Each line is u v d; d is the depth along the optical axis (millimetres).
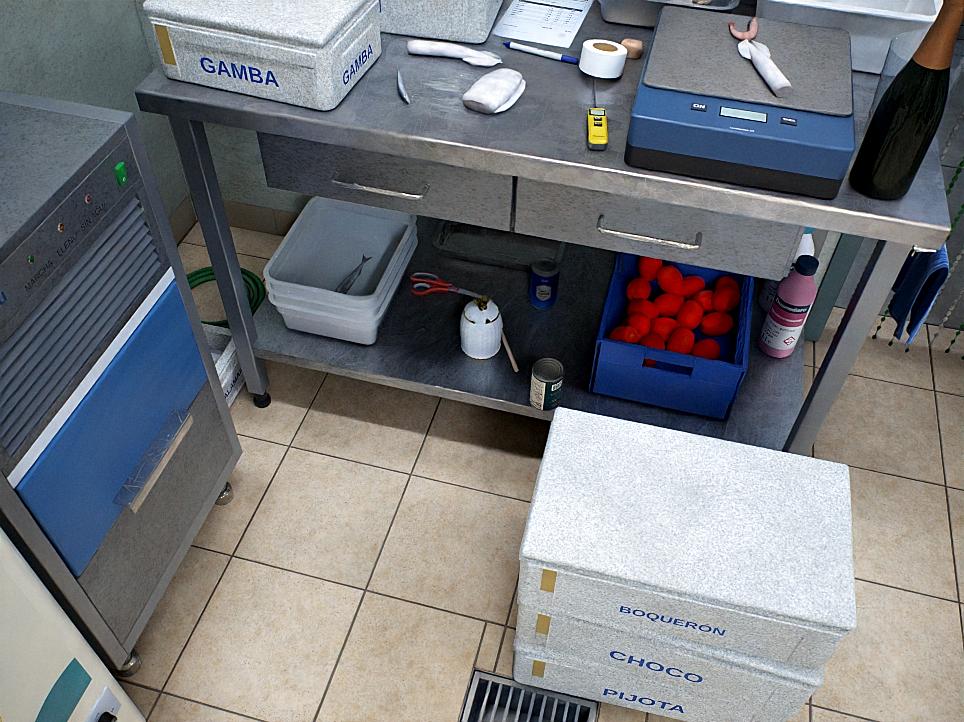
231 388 2060
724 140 1244
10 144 1186
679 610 1322
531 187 1409
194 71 1429
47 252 1126
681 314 1954
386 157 1440
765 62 1315
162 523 1576
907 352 2273
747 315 1794
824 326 2253
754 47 1360
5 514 1152
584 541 1324
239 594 1768
